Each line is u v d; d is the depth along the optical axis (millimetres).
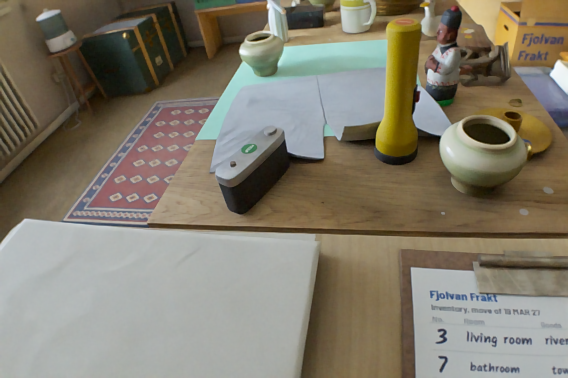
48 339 271
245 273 296
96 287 307
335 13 1043
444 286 284
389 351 257
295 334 249
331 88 665
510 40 1914
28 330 279
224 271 301
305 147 534
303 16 942
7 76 1876
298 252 304
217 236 333
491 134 420
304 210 436
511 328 248
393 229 393
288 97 663
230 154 550
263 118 617
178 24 2969
